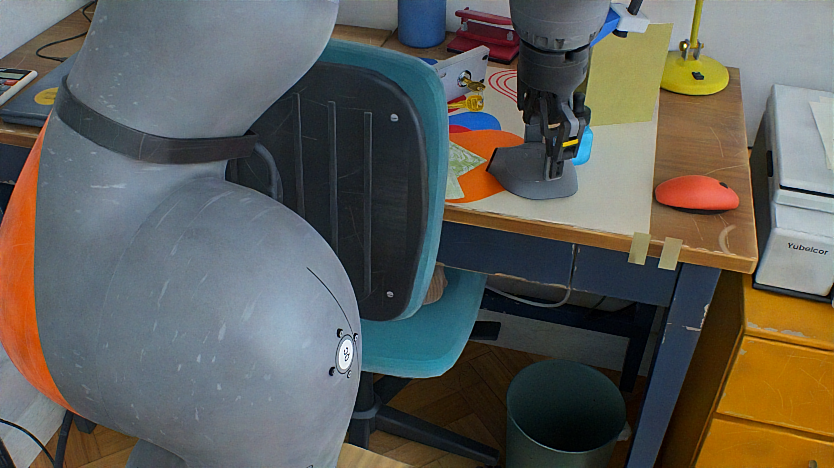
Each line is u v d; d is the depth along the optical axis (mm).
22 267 458
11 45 1310
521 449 1313
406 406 1650
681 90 1173
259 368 435
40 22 1367
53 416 1574
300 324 449
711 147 1065
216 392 434
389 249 897
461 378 1712
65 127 445
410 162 832
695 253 895
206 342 425
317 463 510
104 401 449
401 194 855
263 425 453
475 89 1124
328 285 474
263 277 443
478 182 989
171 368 428
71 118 441
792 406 1047
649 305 1523
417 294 941
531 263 1005
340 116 826
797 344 990
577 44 797
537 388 1433
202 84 432
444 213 959
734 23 1237
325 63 808
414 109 807
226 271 435
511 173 956
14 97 1161
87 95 437
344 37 1331
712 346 1188
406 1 1255
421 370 1096
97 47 434
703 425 1145
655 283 973
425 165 836
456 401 1662
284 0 424
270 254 453
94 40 437
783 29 1222
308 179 878
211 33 416
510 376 1718
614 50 1031
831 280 999
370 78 795
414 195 851
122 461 1536
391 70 800
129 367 431
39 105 1100
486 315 1746
